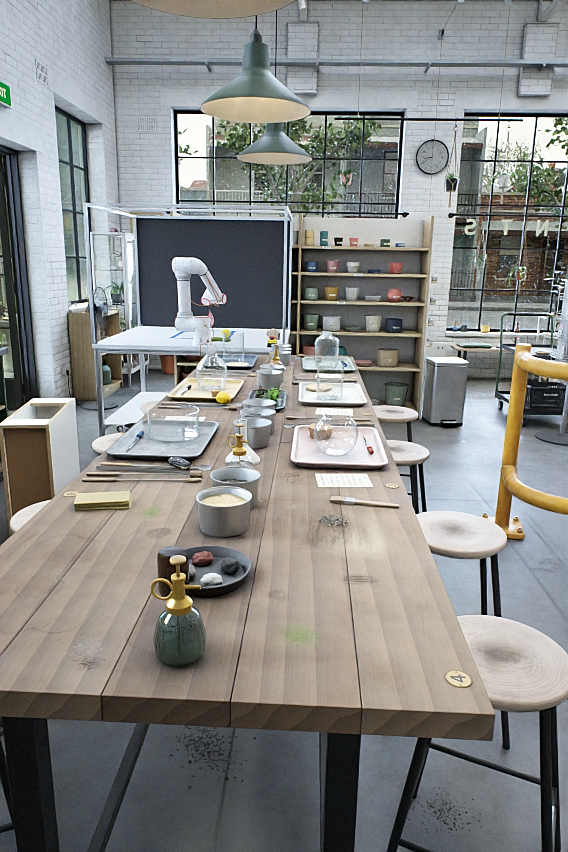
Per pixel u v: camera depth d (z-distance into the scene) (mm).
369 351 6267
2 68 4939
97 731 1999
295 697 857
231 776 1834
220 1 1283
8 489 2956
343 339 6249
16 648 952
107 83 7384
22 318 5920
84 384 6552
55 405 3332
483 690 878
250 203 8074
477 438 5433
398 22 7286
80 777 1821
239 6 1287
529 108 7448
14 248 5769
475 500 4009
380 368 5935
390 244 5995
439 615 1063
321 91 7509
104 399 6649
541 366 2923
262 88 1969
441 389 5703
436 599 1113
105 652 946
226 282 5715
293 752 1928
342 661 936
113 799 1470
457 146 7595
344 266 6068
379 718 842
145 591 1121
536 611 2738
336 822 983
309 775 1843
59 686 870
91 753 1910
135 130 7724
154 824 1674
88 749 1925
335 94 7510
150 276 5728
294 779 1828
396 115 7728
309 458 1880
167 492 1597
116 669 908
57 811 1708
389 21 7288
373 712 840
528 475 4503
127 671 904
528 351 3273
